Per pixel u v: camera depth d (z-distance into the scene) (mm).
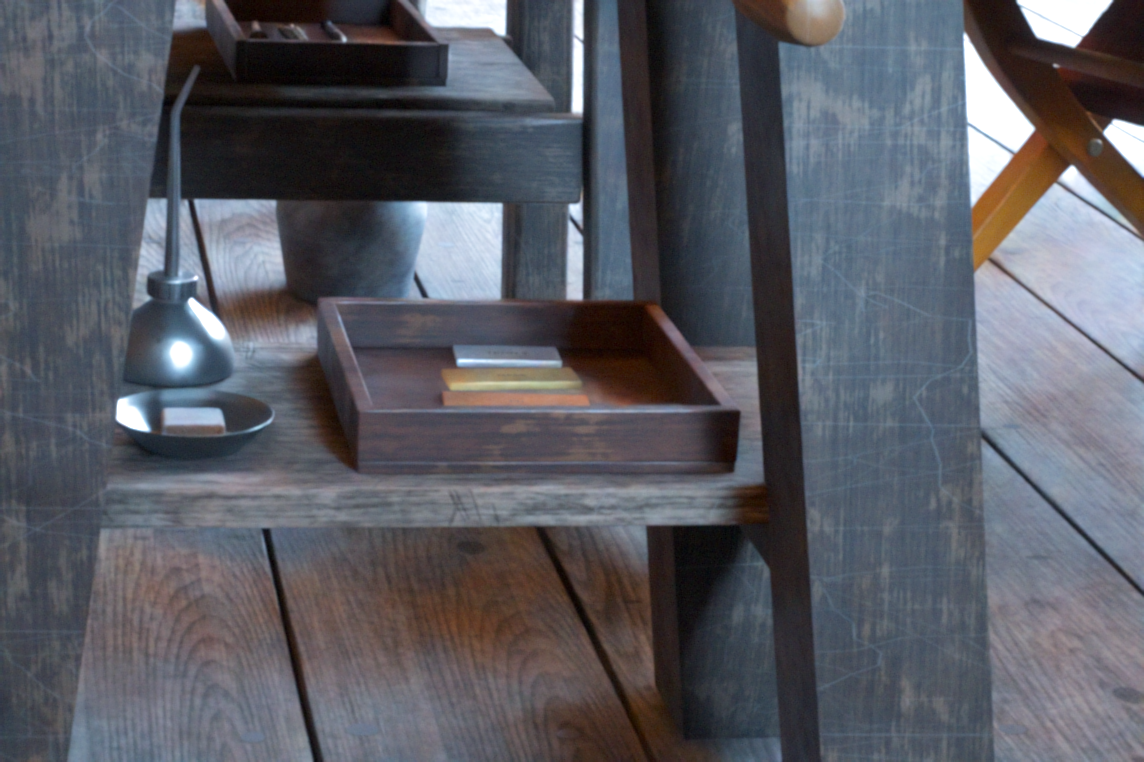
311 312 2761
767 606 1806
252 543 2129
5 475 1330
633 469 1494
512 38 2609
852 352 1391
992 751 1455
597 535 2190
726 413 1494
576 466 1488
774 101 1370
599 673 1923
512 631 1988
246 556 2102
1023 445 2473
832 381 1393
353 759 1767
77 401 1328
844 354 1390
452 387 1599
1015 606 2091
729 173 1706
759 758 1805
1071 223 3319
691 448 1496
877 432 1403
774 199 1395
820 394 1393
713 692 1819
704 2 1668
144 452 1483
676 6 1666
